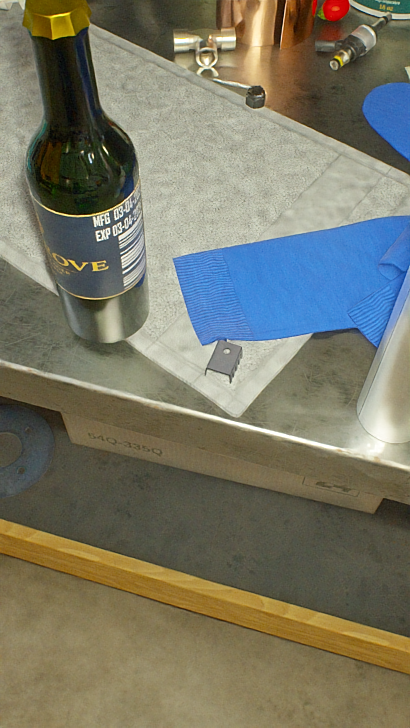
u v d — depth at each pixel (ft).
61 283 1.260
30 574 3.975
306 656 3.749
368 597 3.228
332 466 1.330
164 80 1.838
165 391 1.346
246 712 3.599
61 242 1.145
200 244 1.530
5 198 1.602
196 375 1.349
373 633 3.001
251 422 1.312
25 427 3.676
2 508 3.447
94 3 2.057
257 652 3.759
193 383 1.340
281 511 3.450
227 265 1.488
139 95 1.804
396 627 3.156
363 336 1.418
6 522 3.256
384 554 3.337
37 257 1.507
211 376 1.348
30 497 3.479
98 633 3.805
